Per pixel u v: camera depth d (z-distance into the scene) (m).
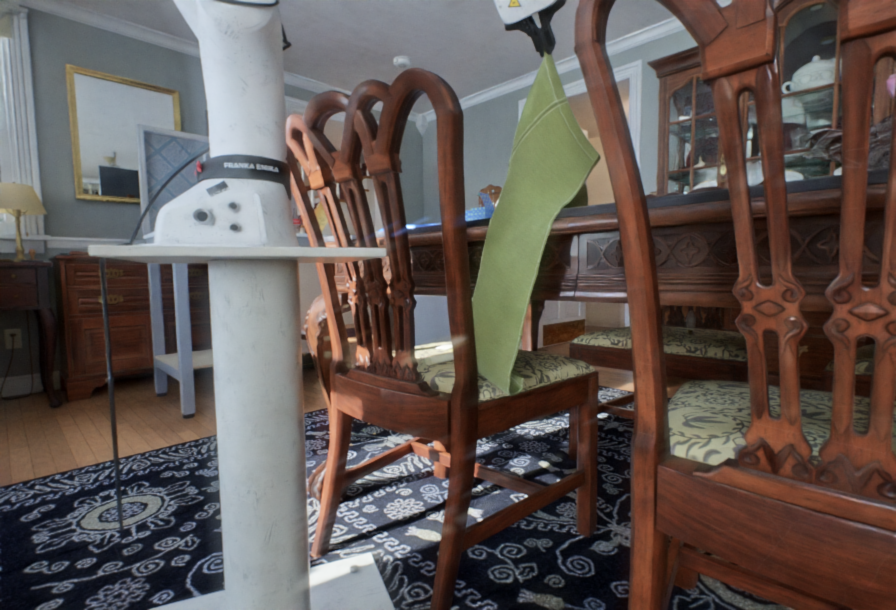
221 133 0.660
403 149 4.560
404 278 0.876
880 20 0.341
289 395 0.713
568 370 1.062
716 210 0.560
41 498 1.388
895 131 0.363
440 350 1.220
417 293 1.006
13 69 2.565
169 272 2.807
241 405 0.679
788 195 0.520
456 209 0.768
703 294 0.599
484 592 0.953
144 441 1.871
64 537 1.178
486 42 3.191
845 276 0.413
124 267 2.639
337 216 0.947
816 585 0.447
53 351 2.358
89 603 0.938
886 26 0.342
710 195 0.578
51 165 2.708
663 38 3.012
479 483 1.447
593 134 5.355
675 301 0.623
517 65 3.551
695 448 0.584
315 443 1.809
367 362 0.991
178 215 0.636
